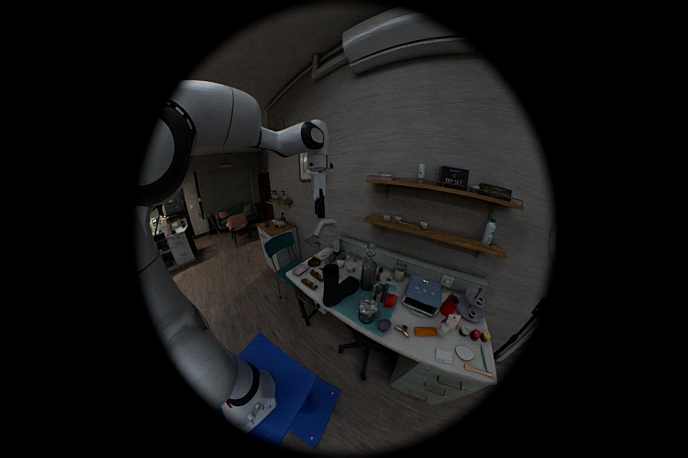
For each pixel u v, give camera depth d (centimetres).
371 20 28.9
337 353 91.5
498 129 31.6
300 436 28.8
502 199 36.1
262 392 18.5
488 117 32.8
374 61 50.7
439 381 31.2
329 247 125.4
